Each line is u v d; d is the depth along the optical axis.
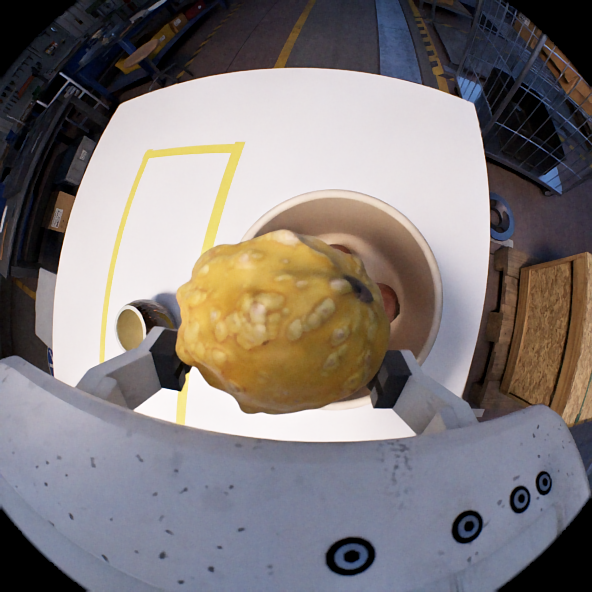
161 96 0.612
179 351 0.074
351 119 0.487
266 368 0.057
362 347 0.059
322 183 0.492
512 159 0.869
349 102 0.489
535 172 0.831
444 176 0.444
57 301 0.655
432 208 0.448
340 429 0.462
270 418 0.489
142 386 0.074
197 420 0.520
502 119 0.782
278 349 0.056
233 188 0.528
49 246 1.409
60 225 1.311
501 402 0.865
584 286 0.395
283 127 0.515
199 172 0.548
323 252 0.072
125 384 0.067
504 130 0.796
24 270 0.901
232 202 0.526
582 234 0.847
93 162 0.658
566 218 0.897
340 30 1.264
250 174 0.522
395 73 1.171
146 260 0.564
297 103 0.513
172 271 0.546
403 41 1.159
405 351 0.091
